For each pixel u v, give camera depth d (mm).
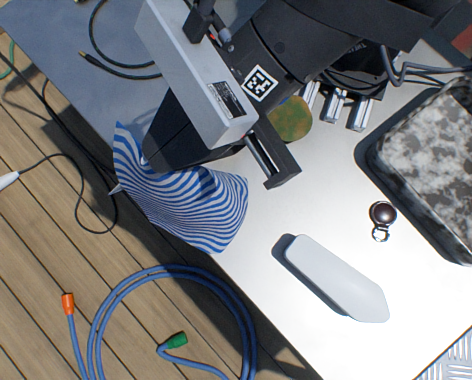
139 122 628
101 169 1443
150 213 543
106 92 640
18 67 1535
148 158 309
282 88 247
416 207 563
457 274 572
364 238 584
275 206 597
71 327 1308
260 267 578
